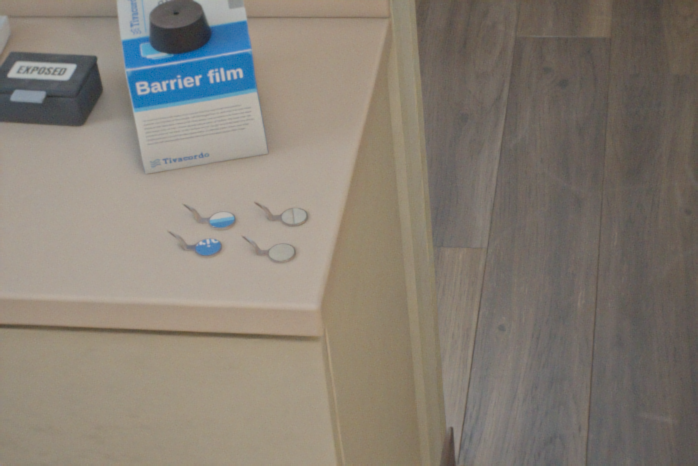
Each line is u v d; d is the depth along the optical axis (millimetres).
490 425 2435
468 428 2434
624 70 3093
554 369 2511
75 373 1493
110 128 1596
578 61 3129
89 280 1425
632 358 2513
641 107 2999
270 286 1397
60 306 1418
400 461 1909
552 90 3065
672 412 2420
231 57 1470
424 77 3135
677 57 3110
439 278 2694
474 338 2579
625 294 2623
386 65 1689
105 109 1621
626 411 2430
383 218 1731
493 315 2615
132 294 1406
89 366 1484
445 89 3099
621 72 3089
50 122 1605
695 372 2478
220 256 1434
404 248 1911
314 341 1422
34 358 1488
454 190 2865
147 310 1405
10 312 1433
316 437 1497
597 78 3081
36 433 1554
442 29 3256
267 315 1387
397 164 1835
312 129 1564
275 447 1514
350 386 1562
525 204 2818
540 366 2518
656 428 2399
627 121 2971
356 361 1591
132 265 1435
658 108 2992
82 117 1597
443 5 3323
